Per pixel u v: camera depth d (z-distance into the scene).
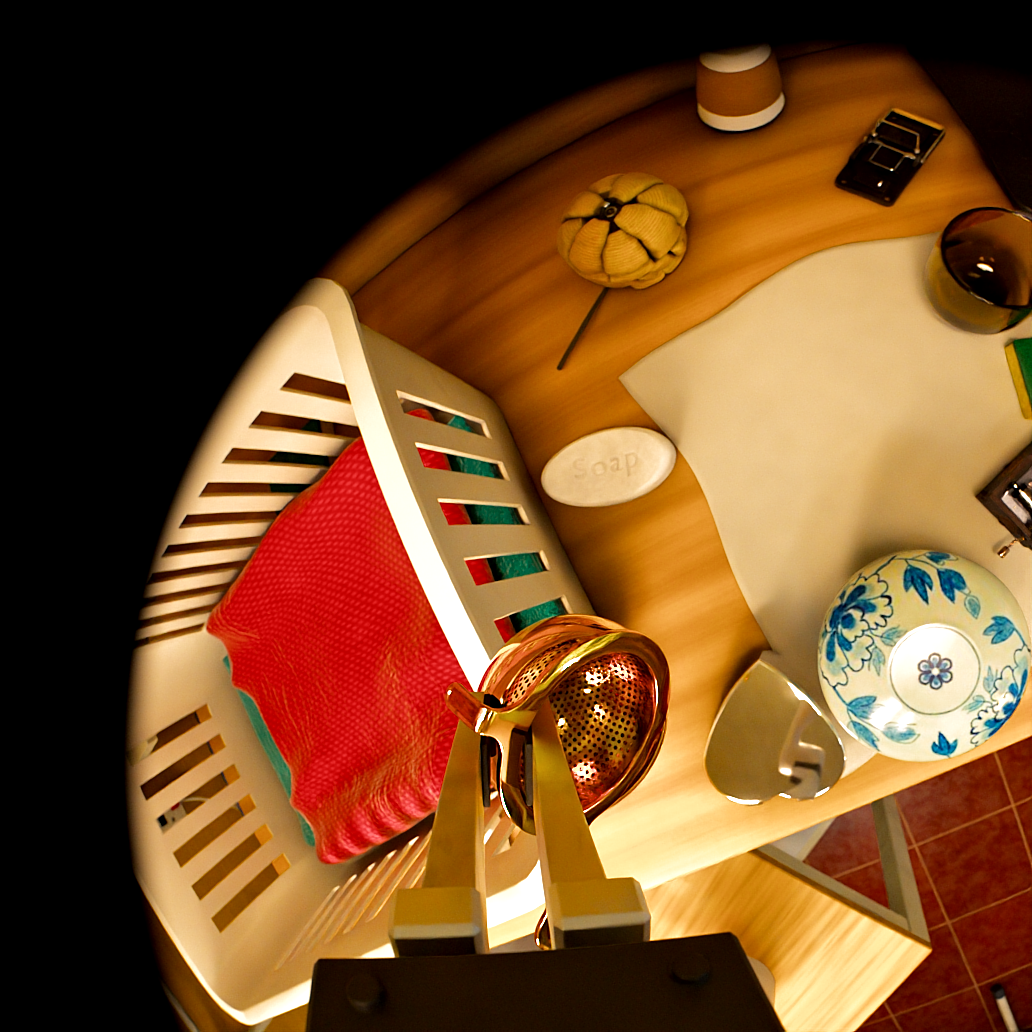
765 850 0.697
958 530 0.428
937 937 1.655
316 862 0.480
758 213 0.330
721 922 0.702
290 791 0.452
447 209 0.285
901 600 0.353
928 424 0.399
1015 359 0.366
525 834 0.319
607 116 0.270
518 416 0.377
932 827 1.532
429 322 0.335
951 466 0.411
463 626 0.223
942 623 0.352
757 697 0.427
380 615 0.384
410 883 0.354
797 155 0.309
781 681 0.423
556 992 0.080
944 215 0.335
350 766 0.431
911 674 0.362
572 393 0.375
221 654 0.401
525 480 0.379
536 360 0.362
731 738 0.437
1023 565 0.439
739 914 0.699
